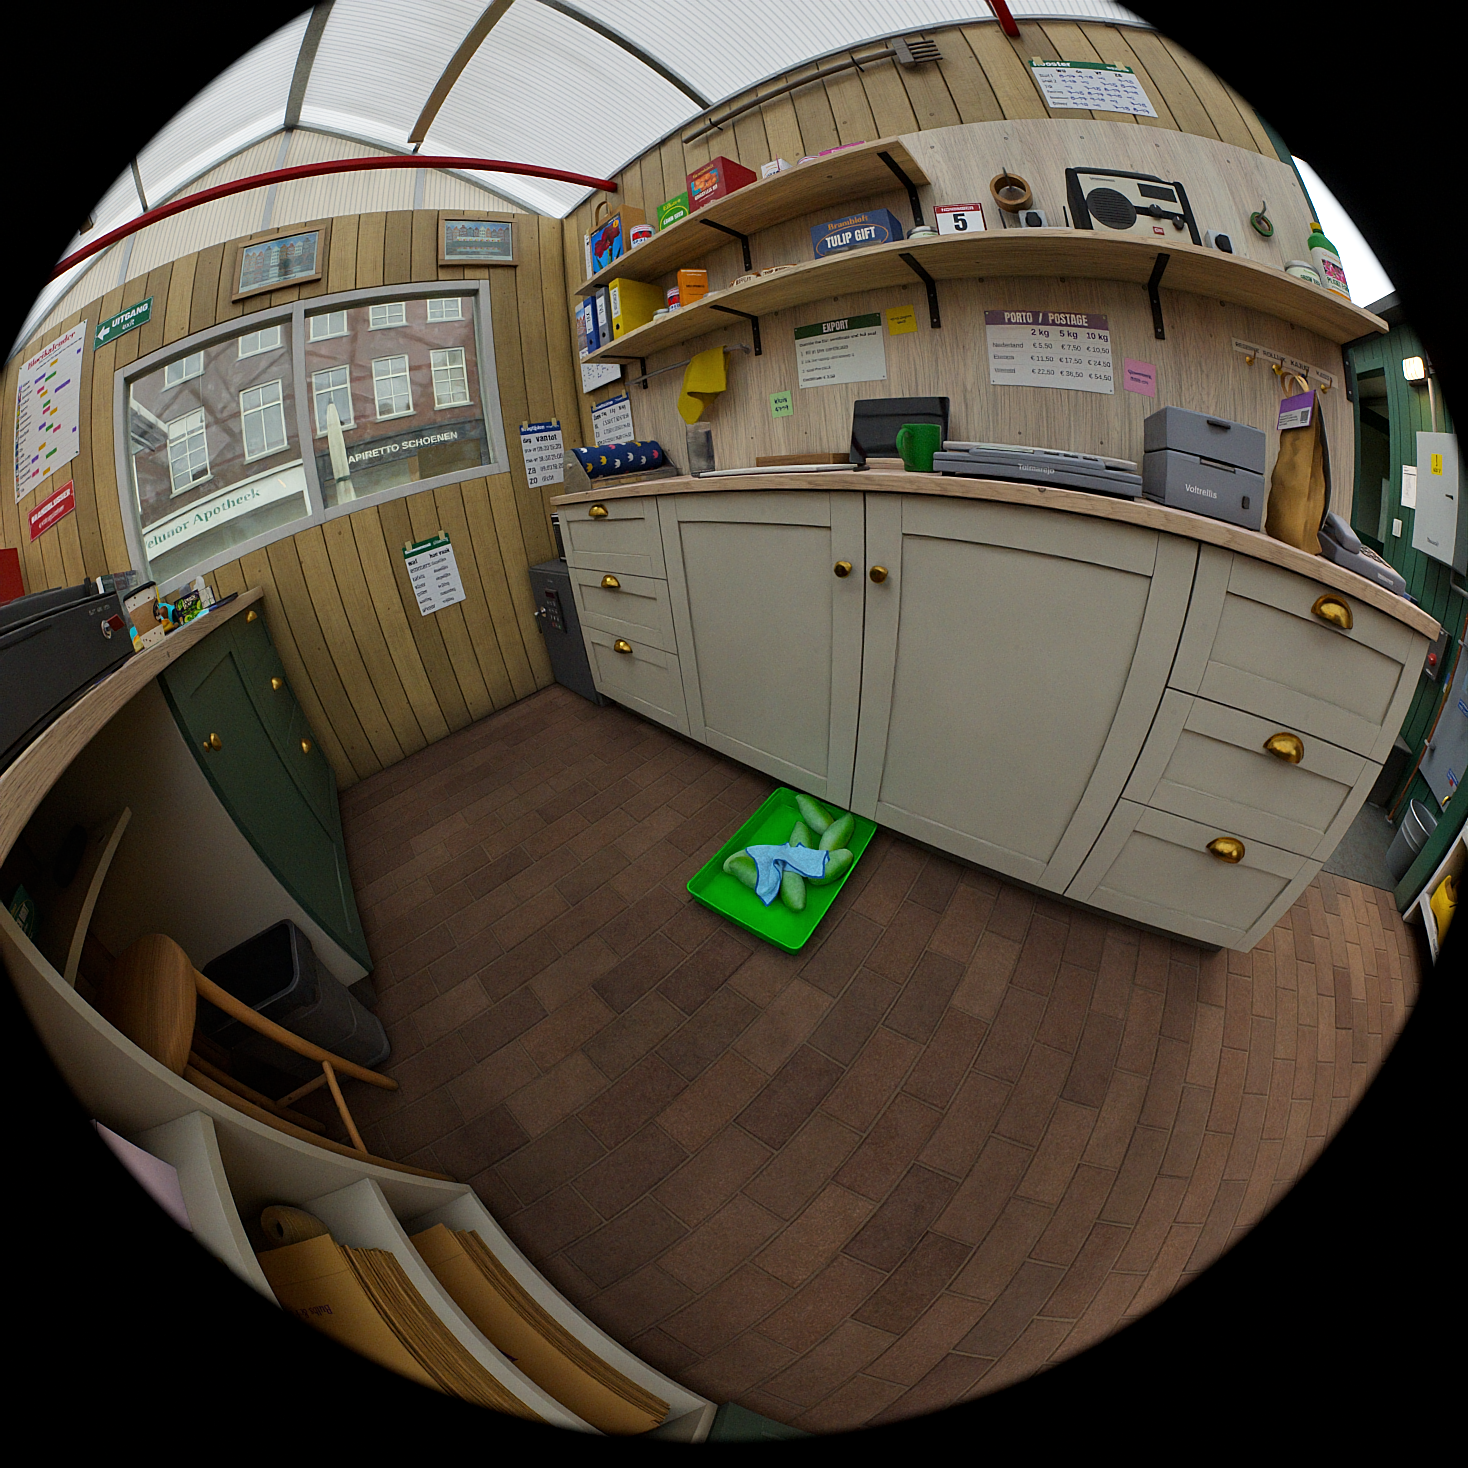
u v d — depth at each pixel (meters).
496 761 1.556
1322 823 0.210
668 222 0.935
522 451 1.686
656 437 1.539
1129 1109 0.266
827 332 0.948
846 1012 0.672
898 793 0.935
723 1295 0.173
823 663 0.948
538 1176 0.369
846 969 0.761
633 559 1.257
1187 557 0.373
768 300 0.918
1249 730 0.342
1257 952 0.340
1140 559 0.432
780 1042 0.635
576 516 1.382
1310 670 0.236
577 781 1.424
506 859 1.111
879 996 0.689
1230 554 0.316
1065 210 0.367
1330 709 0.202
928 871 0.950
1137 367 0.491
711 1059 0.614
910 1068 0.536
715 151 0.790
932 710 0.801
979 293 0.651
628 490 1.118
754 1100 0.531
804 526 0.841
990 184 0.431
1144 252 0.271
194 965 0.291
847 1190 0.344
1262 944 0.345
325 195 0.550
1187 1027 0.332
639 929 0.905
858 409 0.942
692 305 0.944
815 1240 0.263
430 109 0.385
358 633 1.357
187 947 0.289
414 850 1.130
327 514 1.151
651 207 1.053
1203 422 0.318
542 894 1.001
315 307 0.790
